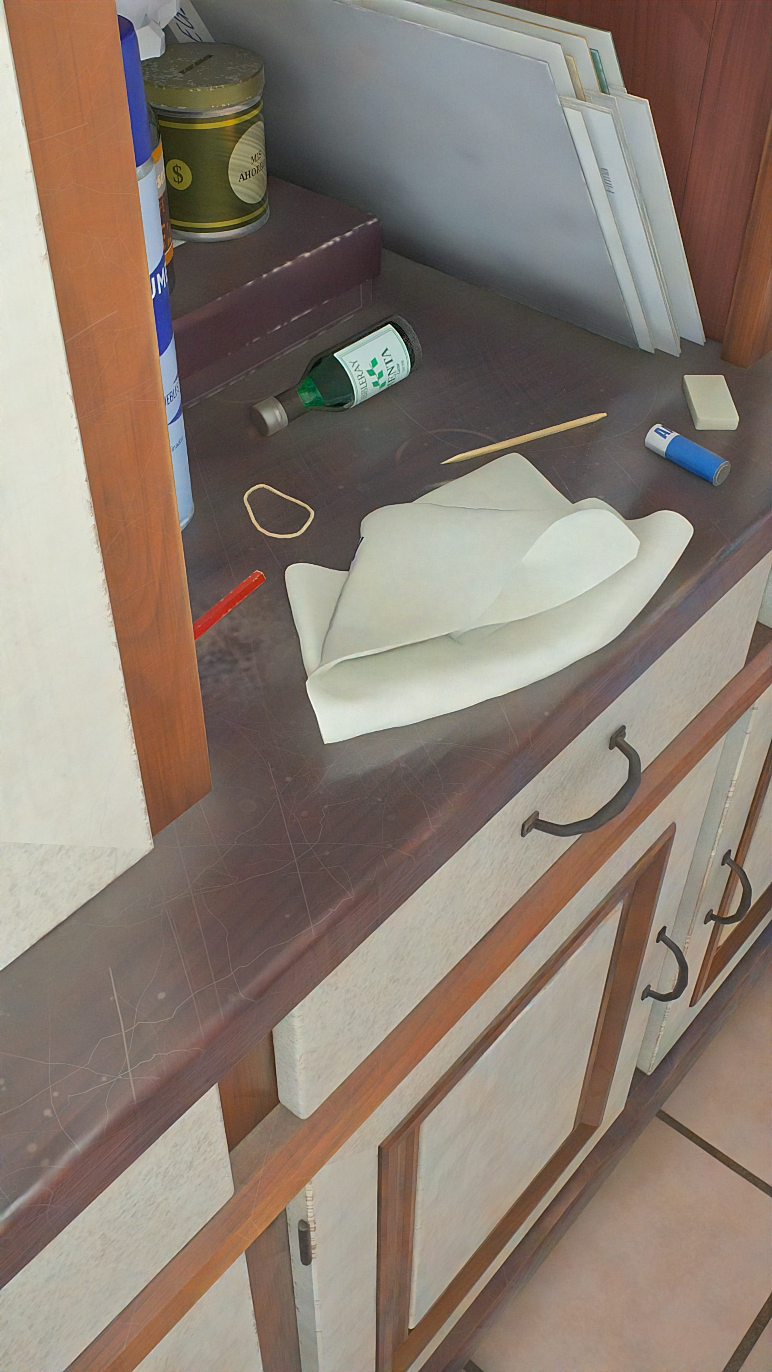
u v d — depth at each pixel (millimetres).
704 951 1279
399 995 682
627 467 722
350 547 669
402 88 699
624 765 799
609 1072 1175
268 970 487
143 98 540
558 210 715
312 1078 642
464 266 855
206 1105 562
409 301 856
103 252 371
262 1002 487
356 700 560
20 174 314
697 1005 1389
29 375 344
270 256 770
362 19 661
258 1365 788
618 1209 1338
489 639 603
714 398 758
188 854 525
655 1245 1312
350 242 798
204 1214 616
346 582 617
